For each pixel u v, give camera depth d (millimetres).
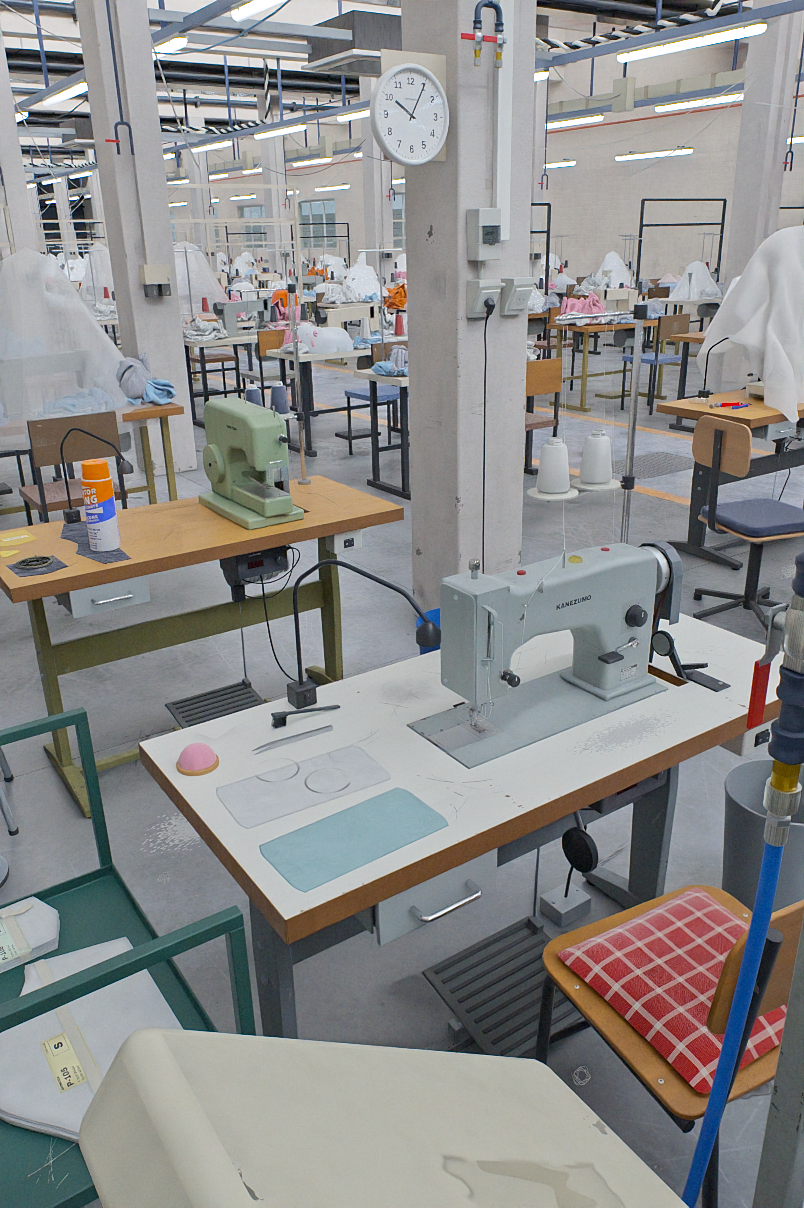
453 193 3231
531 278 3403
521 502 3818
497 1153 419
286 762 1533
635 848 2213
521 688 1756
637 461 6713
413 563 4006
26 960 1508
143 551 2592
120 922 1592
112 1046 1324
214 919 1095
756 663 689
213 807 1416
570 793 1432
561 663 1860
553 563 1618
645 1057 1345
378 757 1541
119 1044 1327
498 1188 392
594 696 1719
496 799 1419
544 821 1417
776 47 8803
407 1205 349
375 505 2979
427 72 3038
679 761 1576
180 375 6512
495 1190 390
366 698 1738
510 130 3217
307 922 1200
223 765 1528
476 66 3099
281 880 1252
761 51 8933
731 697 1710
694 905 1595
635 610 1670
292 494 3130
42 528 2823
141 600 2544
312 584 3248
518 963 1989
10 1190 1146
